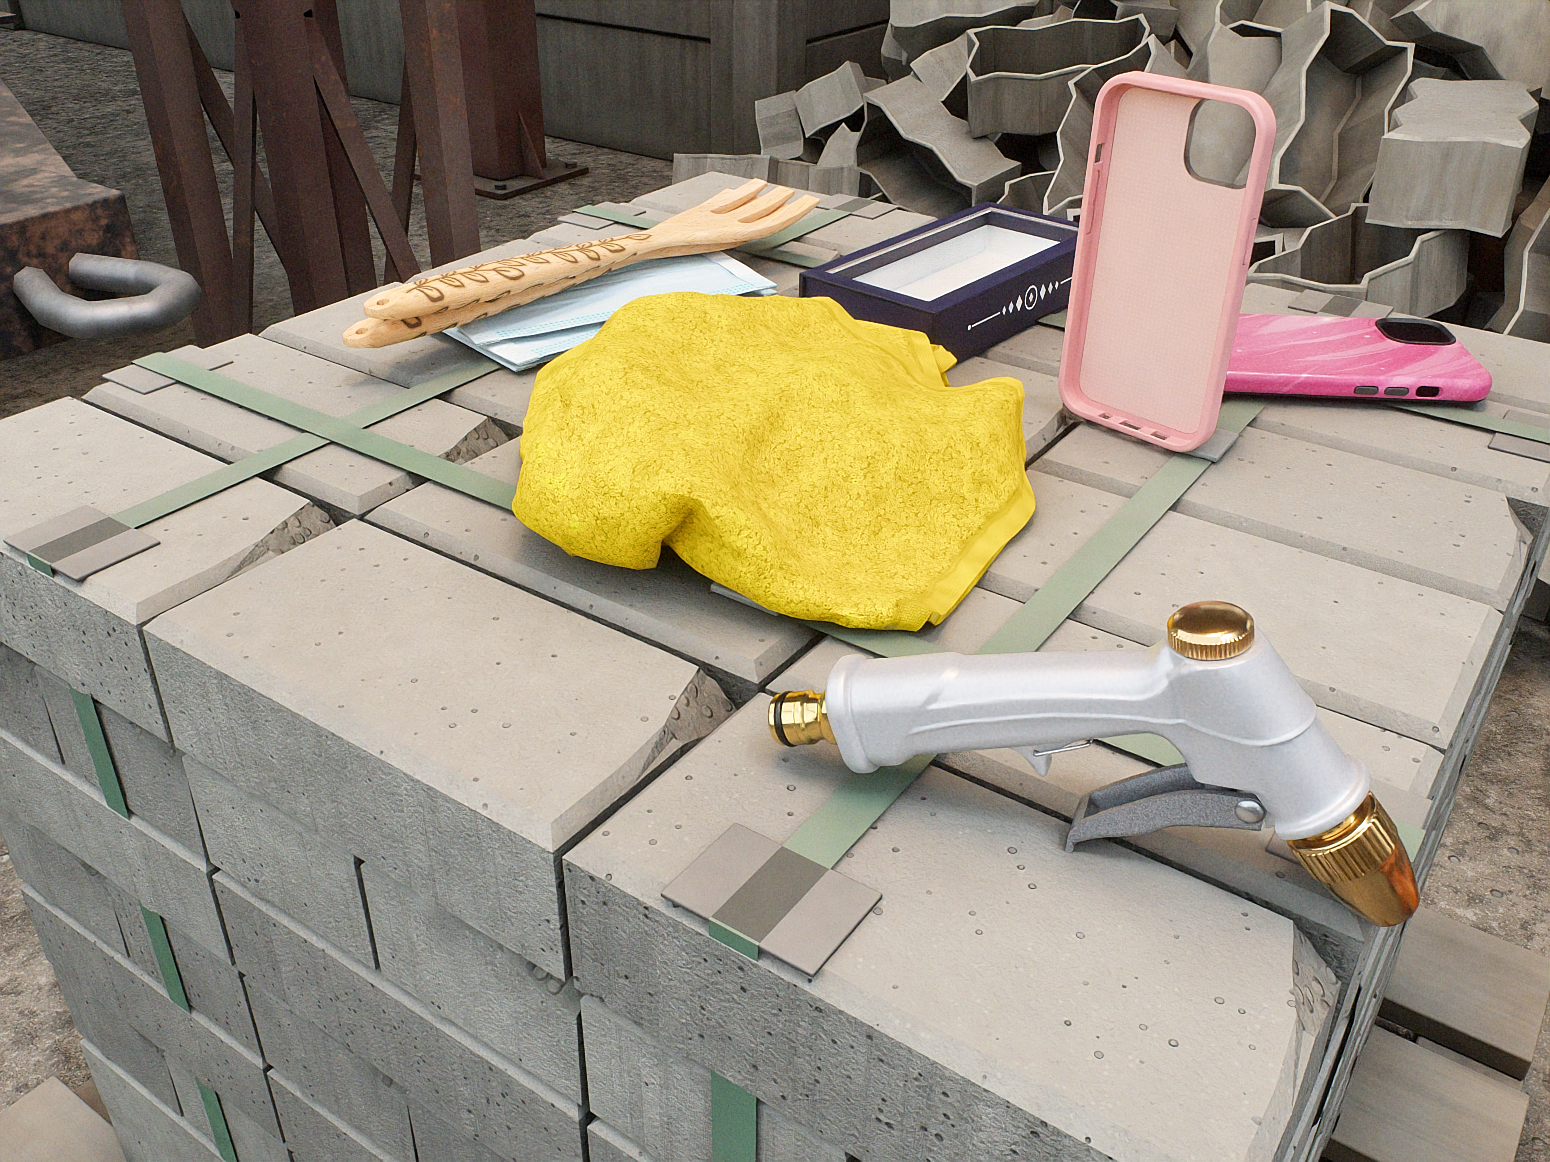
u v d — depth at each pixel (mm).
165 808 548
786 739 402
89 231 1025
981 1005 336
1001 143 2252
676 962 373
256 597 490
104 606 492
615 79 3370
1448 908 1225
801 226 877
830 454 507
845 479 505
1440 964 984
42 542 518
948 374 676
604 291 729
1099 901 367
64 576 506
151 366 662
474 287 651
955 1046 327
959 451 528
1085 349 621
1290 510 560
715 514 456
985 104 2057
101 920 656
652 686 448
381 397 642
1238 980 344
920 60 2441
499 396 645
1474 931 1013
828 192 2409
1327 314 754
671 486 455
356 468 579
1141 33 2069
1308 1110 387
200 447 604
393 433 608
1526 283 1524
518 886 407
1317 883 374
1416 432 627
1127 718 350
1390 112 1958
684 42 3206
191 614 480
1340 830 345
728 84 3135
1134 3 2095
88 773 578
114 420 615
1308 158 1872
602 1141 447
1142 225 577
